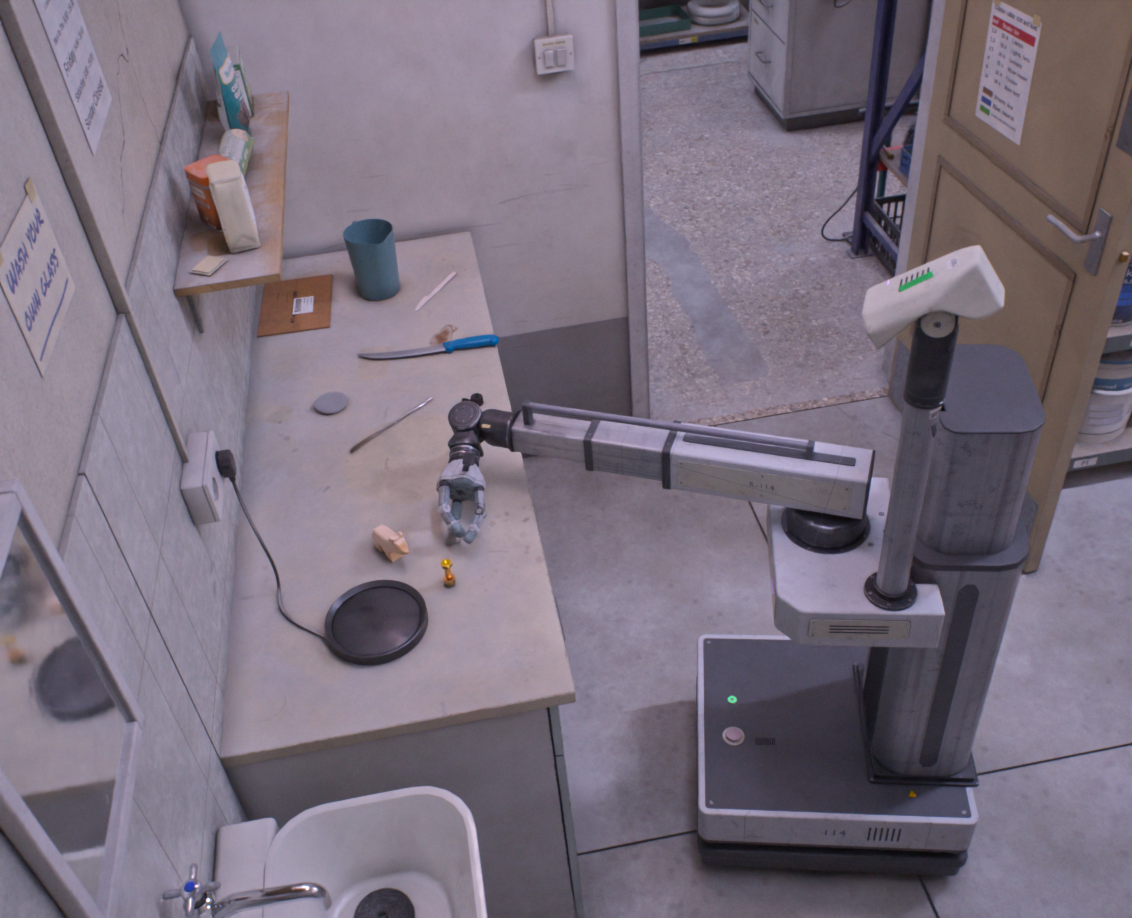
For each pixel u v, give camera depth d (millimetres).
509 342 3302
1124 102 2269
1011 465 1771
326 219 2953
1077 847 2434
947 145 2986
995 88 2710
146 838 1368
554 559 3231
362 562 2077
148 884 1347
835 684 2510
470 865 1593
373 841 1709
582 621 3042
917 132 3237
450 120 2838
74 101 1613
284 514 2197
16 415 1214
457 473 2074
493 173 2951
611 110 2895
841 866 2383
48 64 1528
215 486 1874
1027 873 2398
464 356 2567
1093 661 2808
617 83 2851
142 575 1528
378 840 1710
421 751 1850
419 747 1843
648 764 2680
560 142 2927
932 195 3110
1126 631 2872
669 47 6213
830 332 3993
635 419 2034
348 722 1799
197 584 1806
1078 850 2429
